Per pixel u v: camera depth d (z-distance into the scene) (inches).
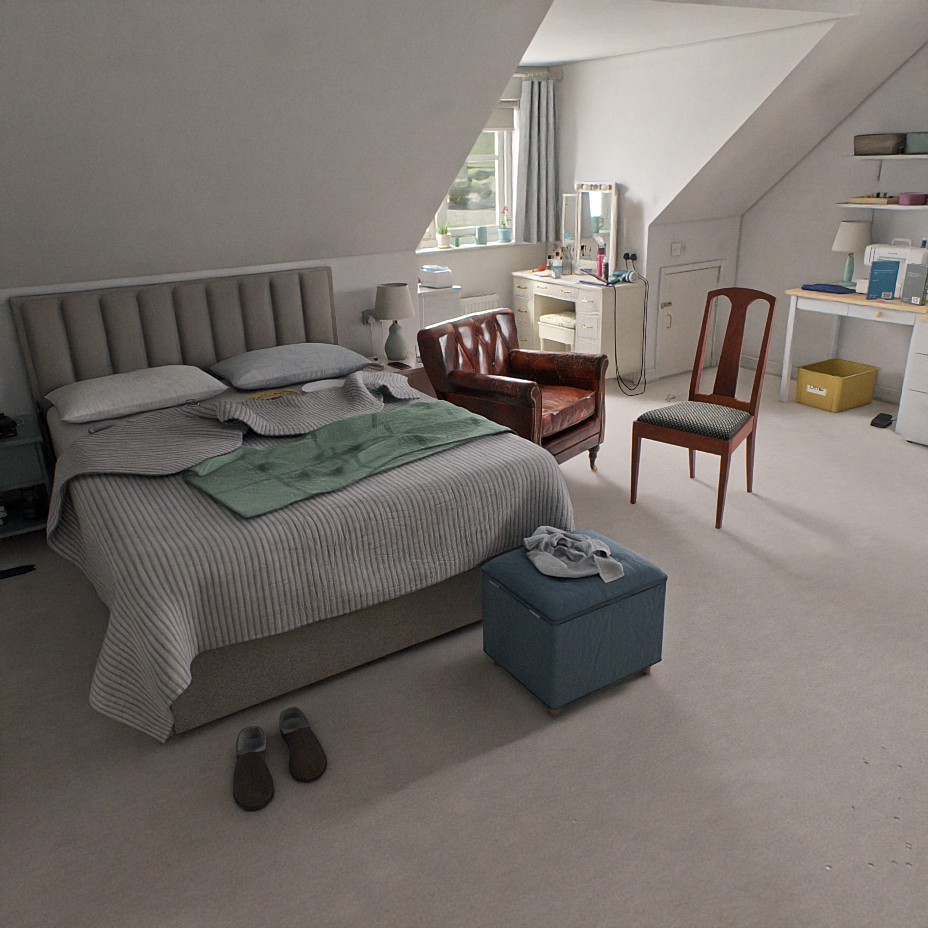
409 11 121.77
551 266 235.46
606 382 240.93
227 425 129.18
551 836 83.57
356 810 87.62
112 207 136.64
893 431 193.51
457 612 115.87
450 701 104.14
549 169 244.18
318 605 99.61
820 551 138.92
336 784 91.27
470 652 114.06
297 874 80.28
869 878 78.22
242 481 109.08
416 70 133.56
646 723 99.19
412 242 183.15
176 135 127.08
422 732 98.82
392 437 120.42
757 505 156.96
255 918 75.96
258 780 89.33
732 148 199.94
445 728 99.36
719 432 142.95
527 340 252.47
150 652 88.23
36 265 143.17
